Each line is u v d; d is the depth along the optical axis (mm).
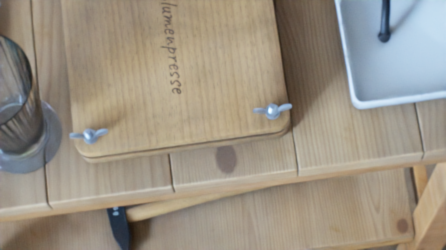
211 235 1489
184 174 987
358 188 1496
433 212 1311
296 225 1487
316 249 1487
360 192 1494
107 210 1483
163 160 992
